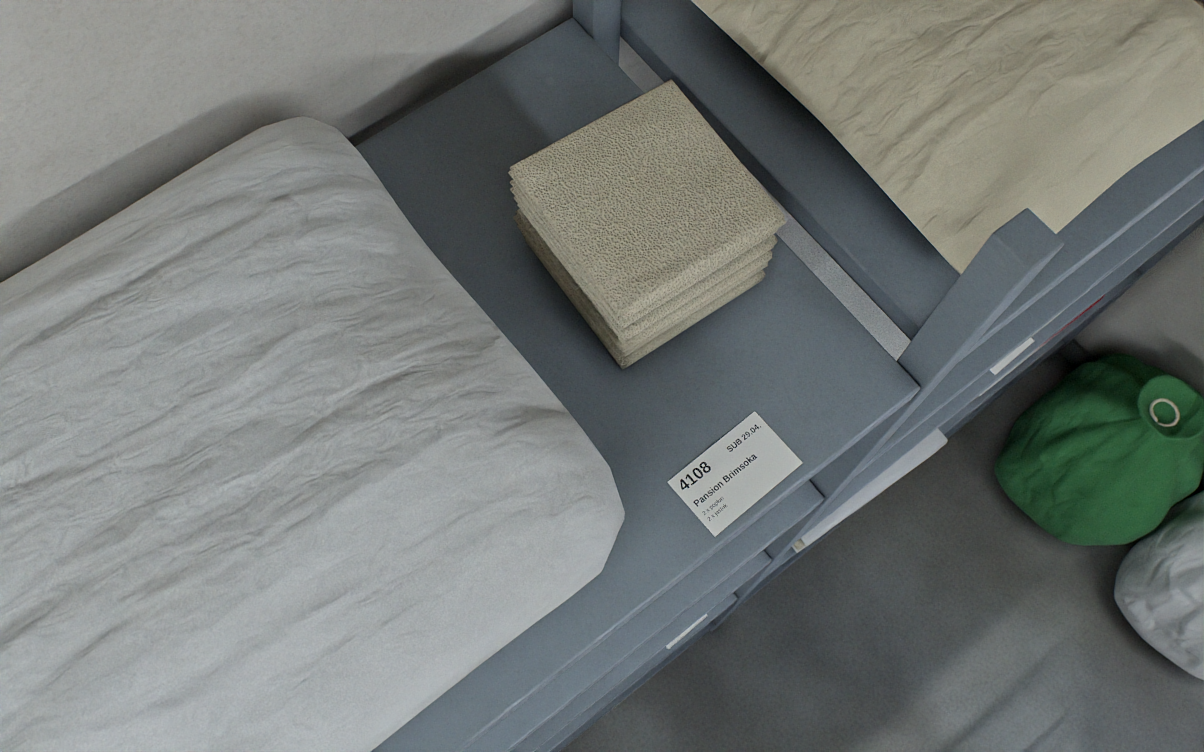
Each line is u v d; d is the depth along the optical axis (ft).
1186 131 3.185
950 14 2.913
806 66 3.014
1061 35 2.897
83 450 2.149
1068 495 7.356
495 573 2.201
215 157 2.540
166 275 2.314
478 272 2.973
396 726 2.218
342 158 2.592
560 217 2.562
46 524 2.093
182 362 2.231
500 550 2.207
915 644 7.836
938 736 7.585
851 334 2.911
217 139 2.822
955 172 2.827
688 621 5.050
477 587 2.190
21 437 2.152
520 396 2.334
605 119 2.676
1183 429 6.880
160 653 2.002
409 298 2.400
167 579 2.050
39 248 2.714
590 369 2.861
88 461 2.141
